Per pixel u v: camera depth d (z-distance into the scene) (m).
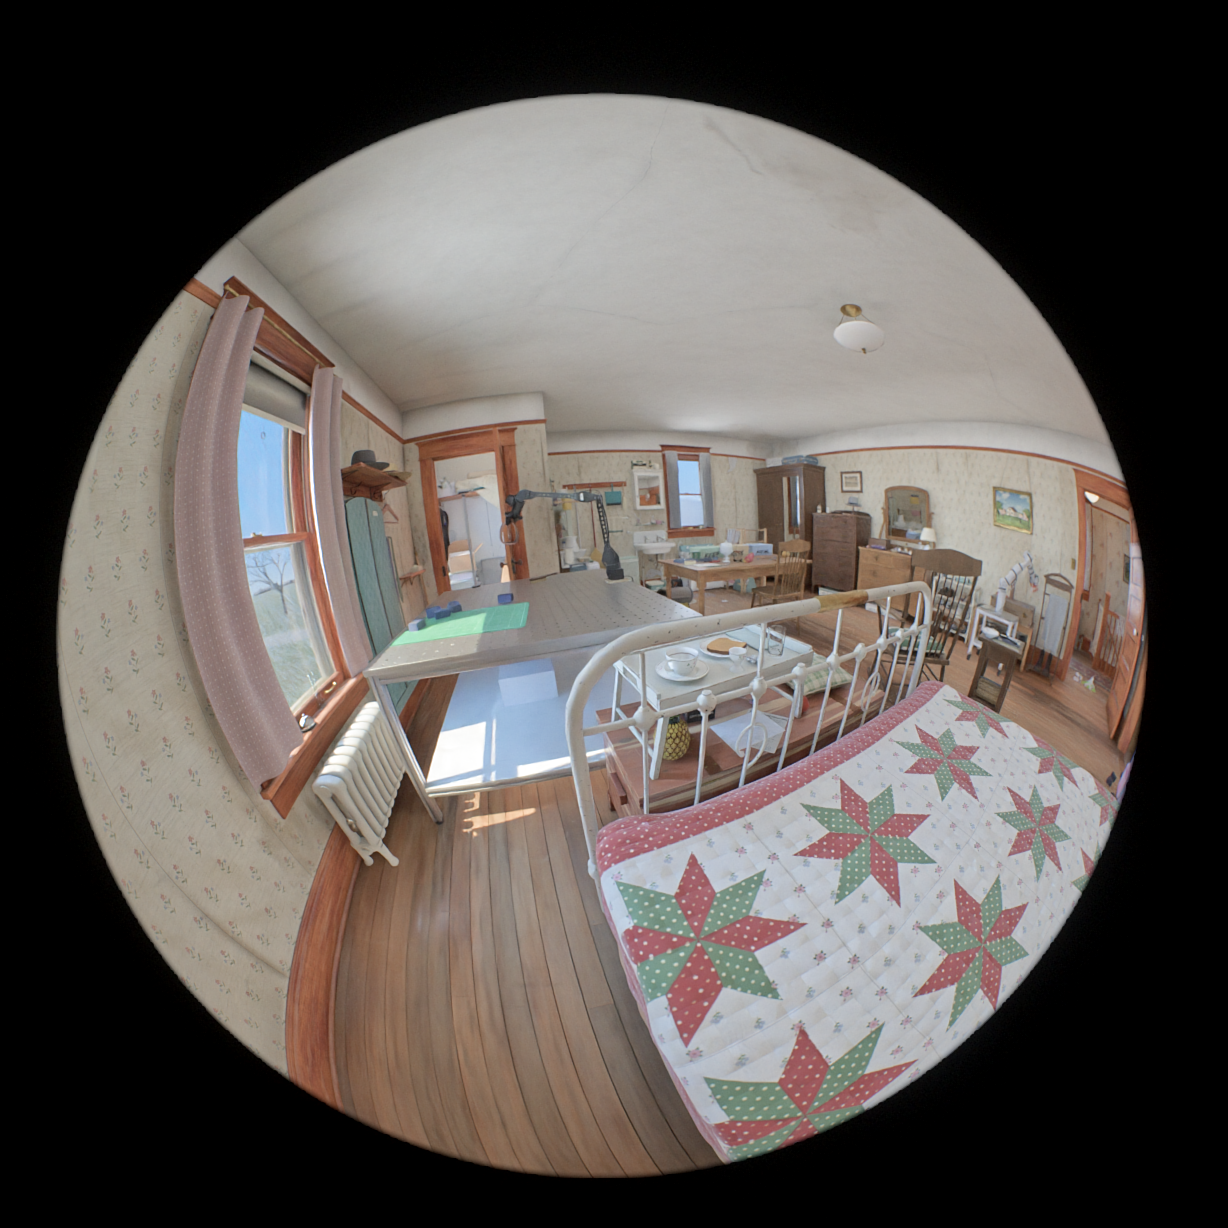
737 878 0.448
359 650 1.402
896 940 0.217
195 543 0.392
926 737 0.627
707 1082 0.114
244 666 0.626
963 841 0.304
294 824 0.712
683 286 1.131
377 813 1.063
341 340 0.997
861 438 3.291
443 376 1.963
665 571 3.301
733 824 0.559
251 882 0.383
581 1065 0.340
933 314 0.529
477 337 1.524
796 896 0.381
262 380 0.553
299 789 0.800
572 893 0.960
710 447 4.818
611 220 0.612
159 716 0.261
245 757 0.555
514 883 0.999
